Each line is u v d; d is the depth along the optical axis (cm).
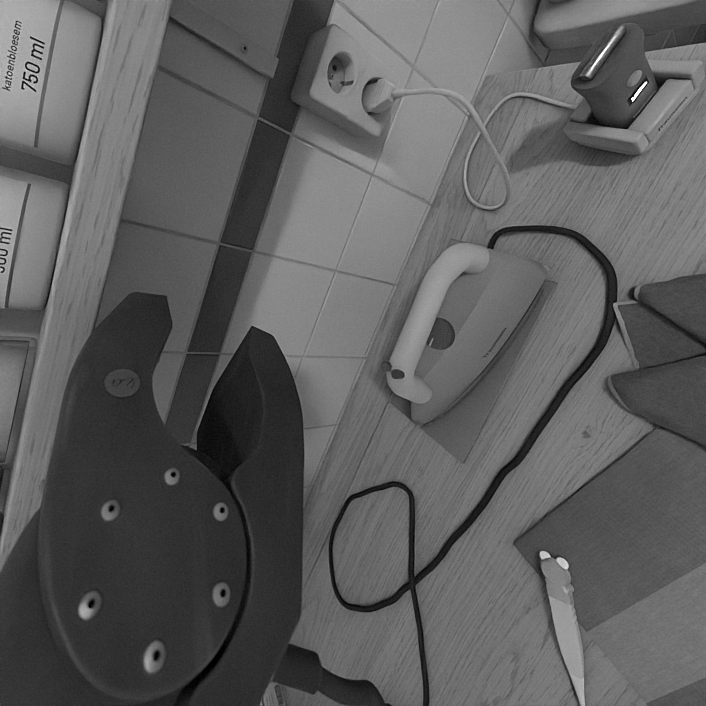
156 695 6.0
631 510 32.2
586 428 36.0
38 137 18.1
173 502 8.4
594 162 39.2
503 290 38.6
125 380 10.4
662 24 42.4
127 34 12.5
